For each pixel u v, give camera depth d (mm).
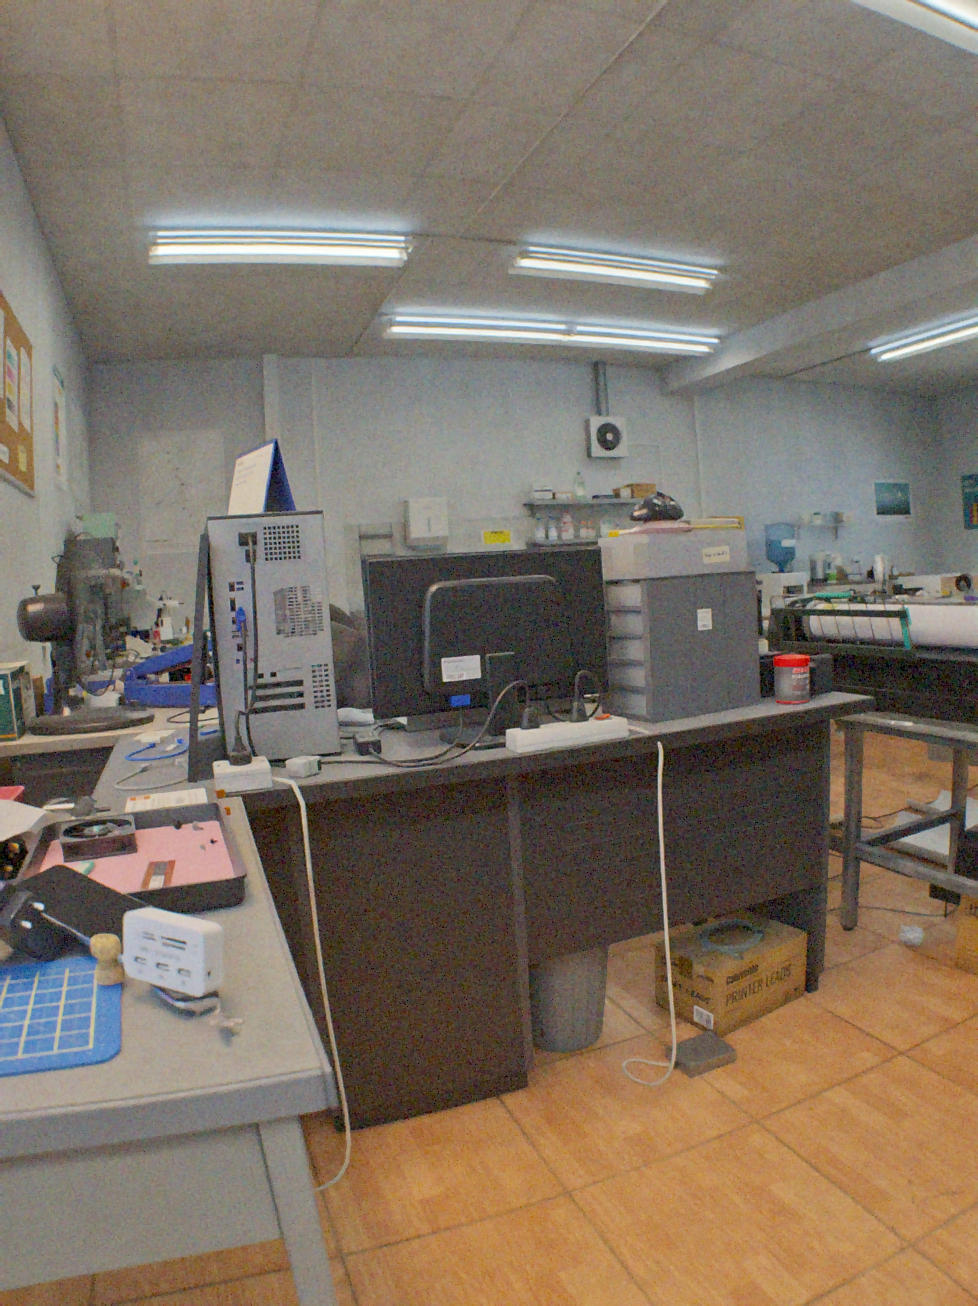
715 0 2002
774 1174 1221
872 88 2428
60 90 2142
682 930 2291
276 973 608
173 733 1779
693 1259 1051
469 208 3471
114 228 3211
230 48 2095
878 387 7520
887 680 2022
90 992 561
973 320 5005
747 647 1668
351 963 1409
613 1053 1681
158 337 4834
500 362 6187
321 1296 490
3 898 580
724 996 1689
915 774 3669
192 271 3857
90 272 3644
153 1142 451
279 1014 542
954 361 6389
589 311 5108
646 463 6688
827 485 7413
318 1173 1312
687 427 6816
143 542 5336
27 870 770
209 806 1026
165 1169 454
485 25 2118
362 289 4431
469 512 6165
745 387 7020
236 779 1210
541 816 1526
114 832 923
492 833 1493
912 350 5701
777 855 1740
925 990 1757
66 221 3052
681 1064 1580
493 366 6169
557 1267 1064
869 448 7601
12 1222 418
